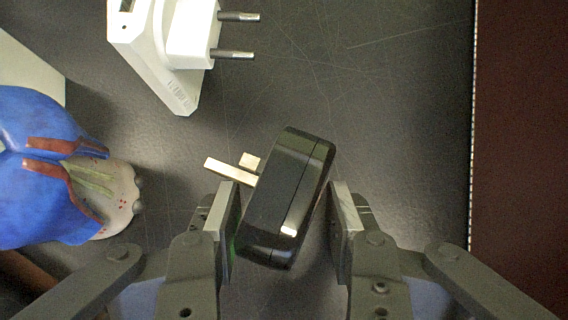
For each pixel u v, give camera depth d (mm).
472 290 77
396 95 182
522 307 72
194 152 180
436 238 161
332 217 122
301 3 202
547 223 106
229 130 182
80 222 133
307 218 114
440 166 170
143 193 175
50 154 111
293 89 186
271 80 189
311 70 189
